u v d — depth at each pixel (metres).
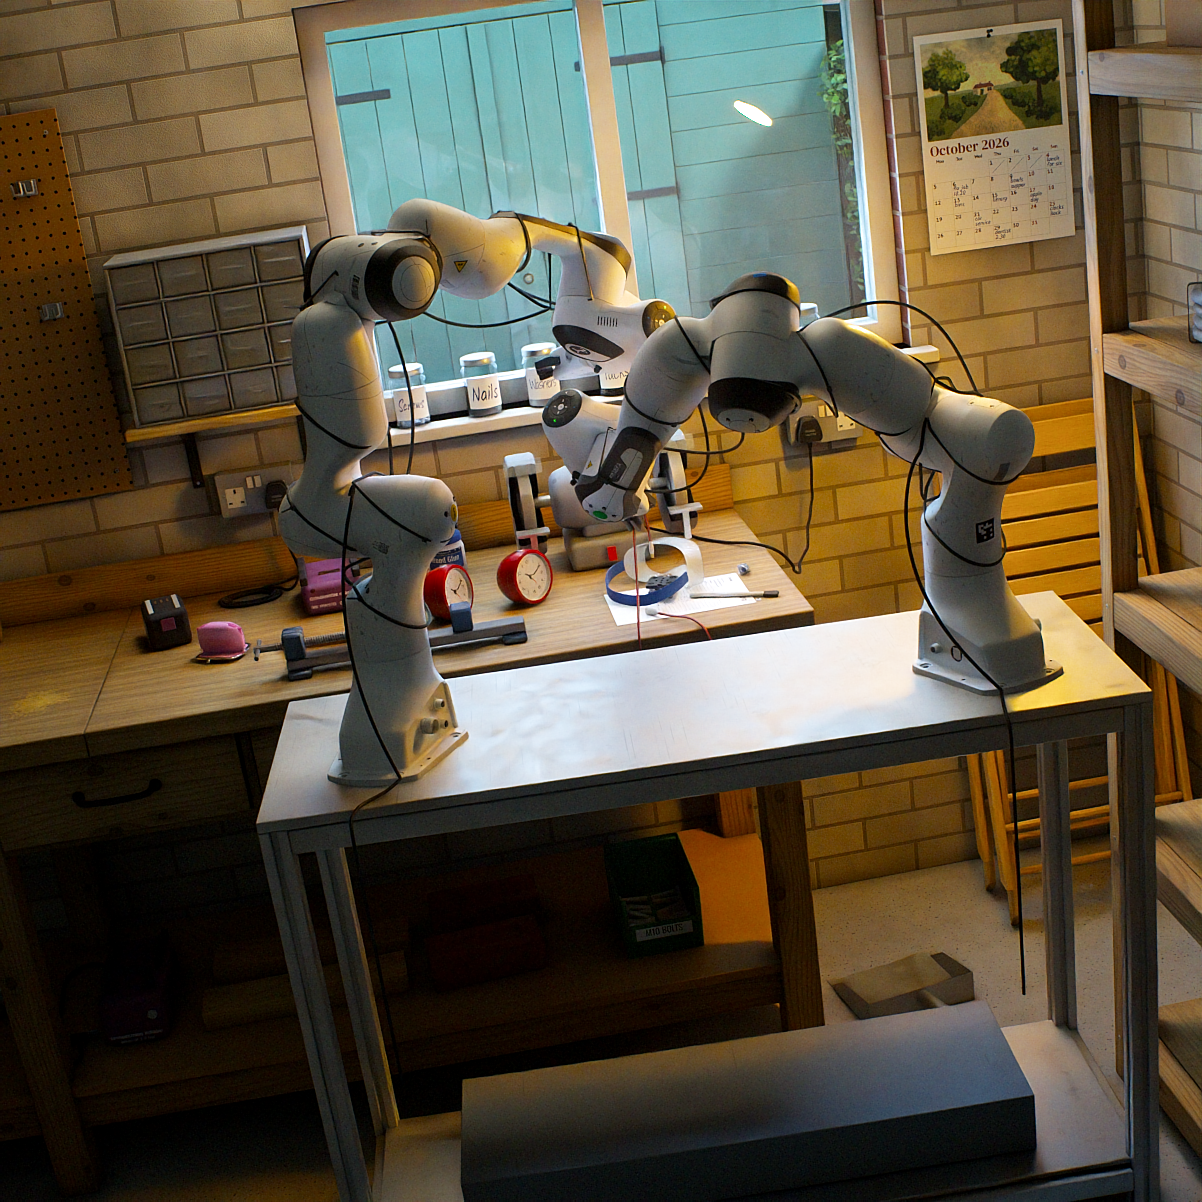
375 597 2.355
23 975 2.905
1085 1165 2.561
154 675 2.955
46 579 3.311
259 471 3.294
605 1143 2.613
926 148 3.313
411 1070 3.081
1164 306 3.393
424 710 2.394
